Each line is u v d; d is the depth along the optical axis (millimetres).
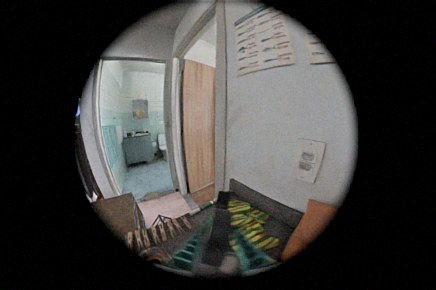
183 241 196
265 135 304
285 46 182
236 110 385
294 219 208
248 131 355
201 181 1599
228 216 103
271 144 291
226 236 76
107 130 983
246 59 295
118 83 1545
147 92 2374
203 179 1621
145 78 2228
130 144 1989
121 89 1854
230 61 362
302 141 207
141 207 1026
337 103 128
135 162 2114
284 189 260
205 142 1526
